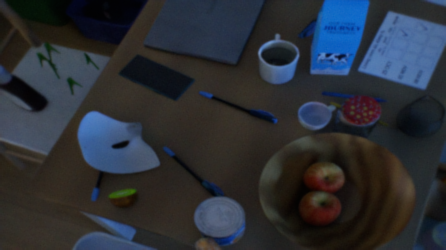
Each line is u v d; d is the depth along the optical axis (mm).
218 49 1270
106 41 2186
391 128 1186
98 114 1172
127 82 1263
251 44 1301
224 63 1273
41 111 1556
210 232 984
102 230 1839
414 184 1125
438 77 1242
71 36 2220
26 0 2075
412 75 1238
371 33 1304
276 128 1195
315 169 1065
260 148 1174
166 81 1248
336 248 1003
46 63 1633
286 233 1010
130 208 1121
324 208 1031
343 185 1123
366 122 1055
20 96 1437
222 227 988
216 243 969
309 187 1085
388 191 1079
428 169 1139
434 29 1295
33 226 1854
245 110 1208
